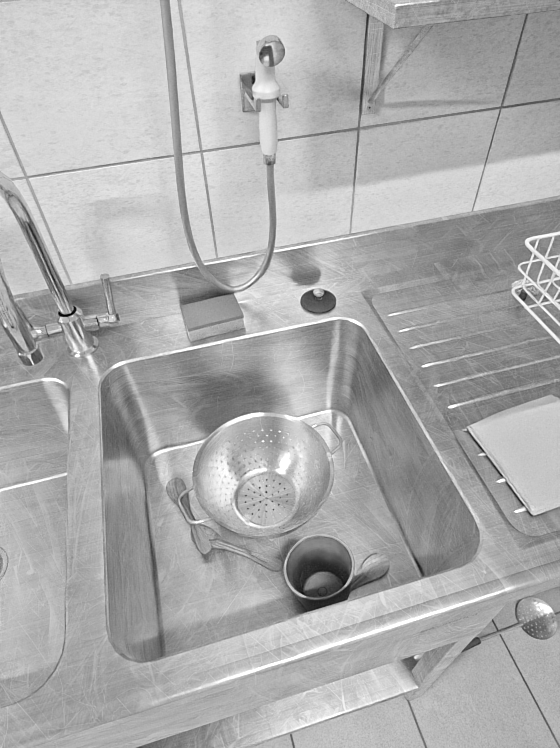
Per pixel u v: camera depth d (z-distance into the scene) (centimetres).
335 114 75.4
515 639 131.9
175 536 89.4
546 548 60.5
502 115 82.9
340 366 98.4
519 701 122.6
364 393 94.2
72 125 66.9
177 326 89.9
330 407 107.1
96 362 84.3
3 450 90.6
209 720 65.8
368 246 92.8
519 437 70.6
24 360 57.0
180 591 82.9
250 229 85.5
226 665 53.0
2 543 89.6
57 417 88.7
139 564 76.8
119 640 58.2
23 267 79.3
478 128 83.4
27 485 97.5
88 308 86.1
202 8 61.6
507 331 87.3
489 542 61.2
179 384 91.1
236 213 82.6
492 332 87.2
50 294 82.2
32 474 96.9
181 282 87.4
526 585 57.5
